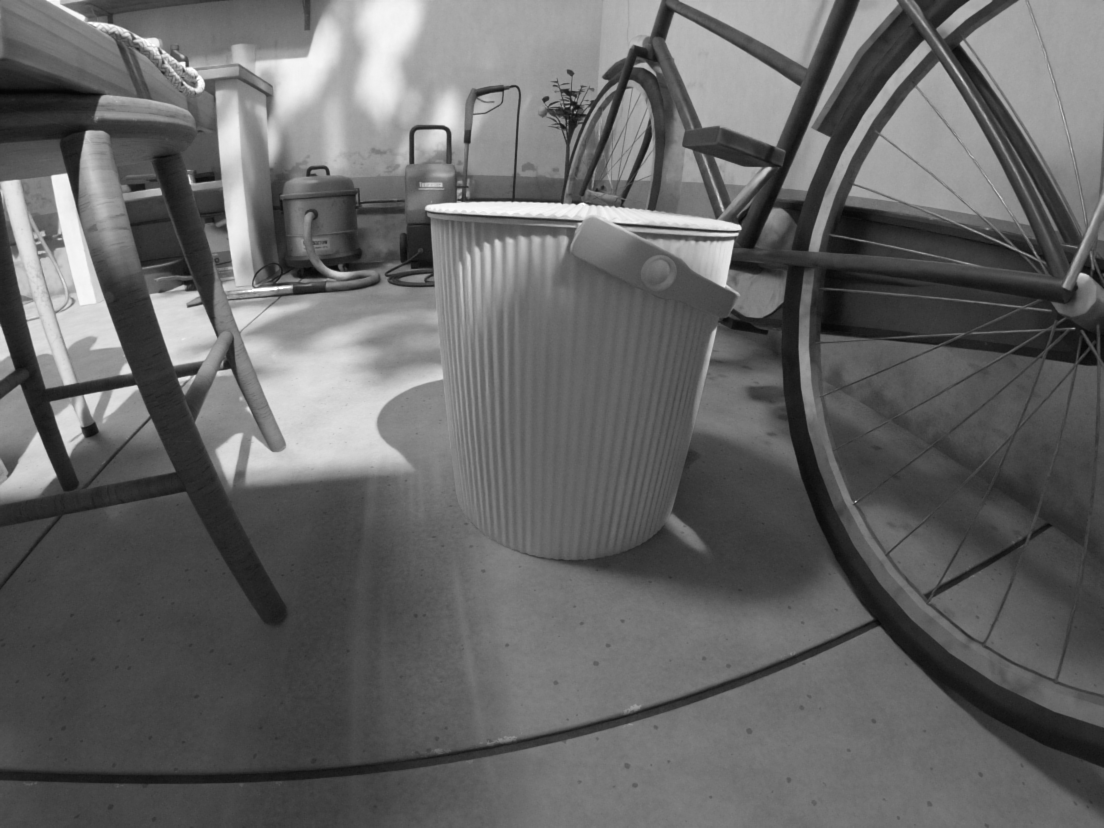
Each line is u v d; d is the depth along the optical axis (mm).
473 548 484
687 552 493
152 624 334
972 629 371
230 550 326
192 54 1487
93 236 224
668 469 468
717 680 348
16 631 284
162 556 411
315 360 950
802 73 479
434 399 805
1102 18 342
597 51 1996
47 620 305
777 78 980
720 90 1205
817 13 807
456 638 379
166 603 359
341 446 648
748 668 358
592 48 1984
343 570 436
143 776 223
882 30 357
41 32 142
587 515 448
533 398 391
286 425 691
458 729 302
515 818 246
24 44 133
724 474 637
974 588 422
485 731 303
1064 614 369
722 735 303
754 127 1101
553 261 334
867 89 389
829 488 466
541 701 330
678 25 1338
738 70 1111
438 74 1868
